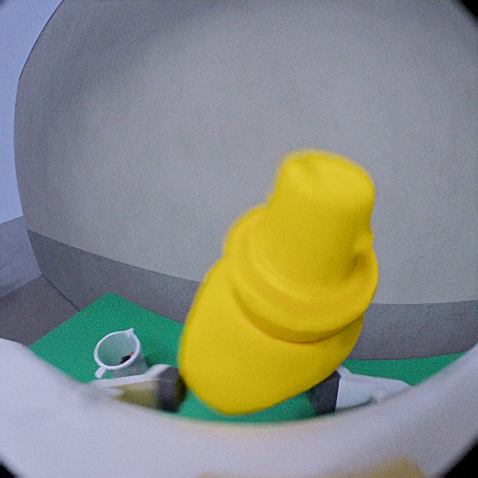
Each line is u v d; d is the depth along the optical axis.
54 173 0.961
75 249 1.103
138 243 0.747
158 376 0.061
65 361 0.383
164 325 0.609
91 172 0.751
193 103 0.471
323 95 0.345
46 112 0.850
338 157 0.384
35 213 1.489
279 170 0.451
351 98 0.320
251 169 0.477
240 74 0.396
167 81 0.472
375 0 0.148
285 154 0.432
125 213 0.724
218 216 0.559
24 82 1.059
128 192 0.679
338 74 0.309
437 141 0.251
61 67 0.657
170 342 0.534
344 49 0.272
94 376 0.365
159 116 0.524
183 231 0.628
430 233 0.326
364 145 0.348
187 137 0.514
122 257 0.836
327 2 0.216
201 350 0.051
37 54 0.790
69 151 0.799
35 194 1.325
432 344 0.374
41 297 1.760
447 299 0.327
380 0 0.140
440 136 0.242
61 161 0.871
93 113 0.638
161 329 0.589
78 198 0.873
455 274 0.303
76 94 0.654
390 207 0.364
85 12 0.446
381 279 0.422
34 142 1.071
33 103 0.960
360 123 0.334
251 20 0.317
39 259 2.098
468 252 0.268
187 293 0.724
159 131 0.542
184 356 0.056
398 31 0.174
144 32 0.423
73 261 1.203
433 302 0.355
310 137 0.395
